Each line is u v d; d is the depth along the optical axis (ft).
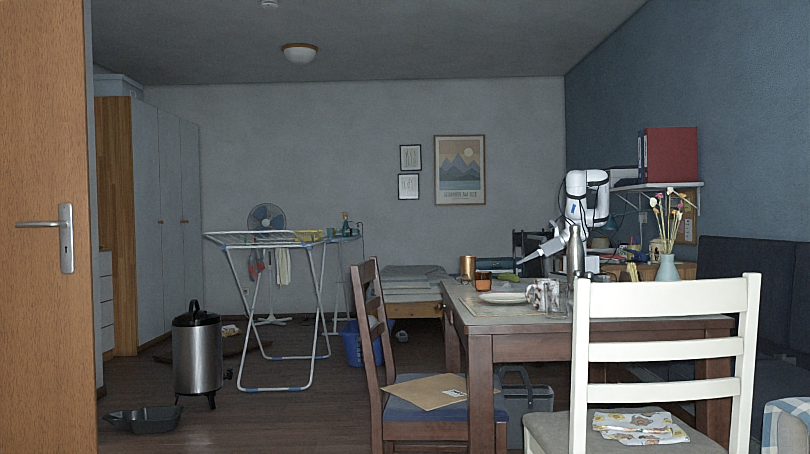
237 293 20.173
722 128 10.198
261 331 18.085
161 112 16.994
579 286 4.131
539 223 20.185
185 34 14.689
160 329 16.556
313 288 20.182
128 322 15.195
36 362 5.993
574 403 4.265
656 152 10.936
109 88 15.478
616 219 15.460
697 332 5.430
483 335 5.396
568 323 5.353
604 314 4.153
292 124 20.093
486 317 5.739
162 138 17.019
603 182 8.035
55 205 5.970
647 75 13.272
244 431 9.547
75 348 5.993
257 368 13.584
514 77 20.104
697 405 5.597
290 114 20.088
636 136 13.989
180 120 18.422
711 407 5.415
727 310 4.207
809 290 7.459
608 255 11.072
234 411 10.561
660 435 4.890
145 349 15.923
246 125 20.086
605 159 16.194
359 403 10.839
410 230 20.168
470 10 13.474
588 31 15.260
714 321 5.357
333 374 12.897
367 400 11.005
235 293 20.172
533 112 20.126
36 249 5.976
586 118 17.791
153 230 16.260
